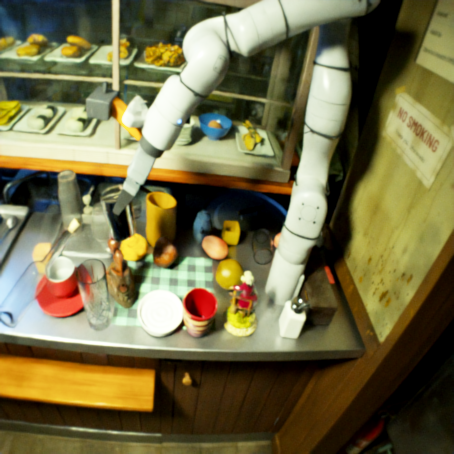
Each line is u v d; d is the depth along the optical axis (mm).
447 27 578
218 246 953
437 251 604
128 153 924
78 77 815
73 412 1198
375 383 808
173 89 527
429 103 639
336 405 956
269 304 894
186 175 960
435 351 1234
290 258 806
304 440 1159
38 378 916
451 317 670
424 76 654
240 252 1031
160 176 949
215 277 934
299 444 1202
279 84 1006
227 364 1046
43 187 1457
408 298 684
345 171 2960
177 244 1007
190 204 1699
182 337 770
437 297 617
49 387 905
